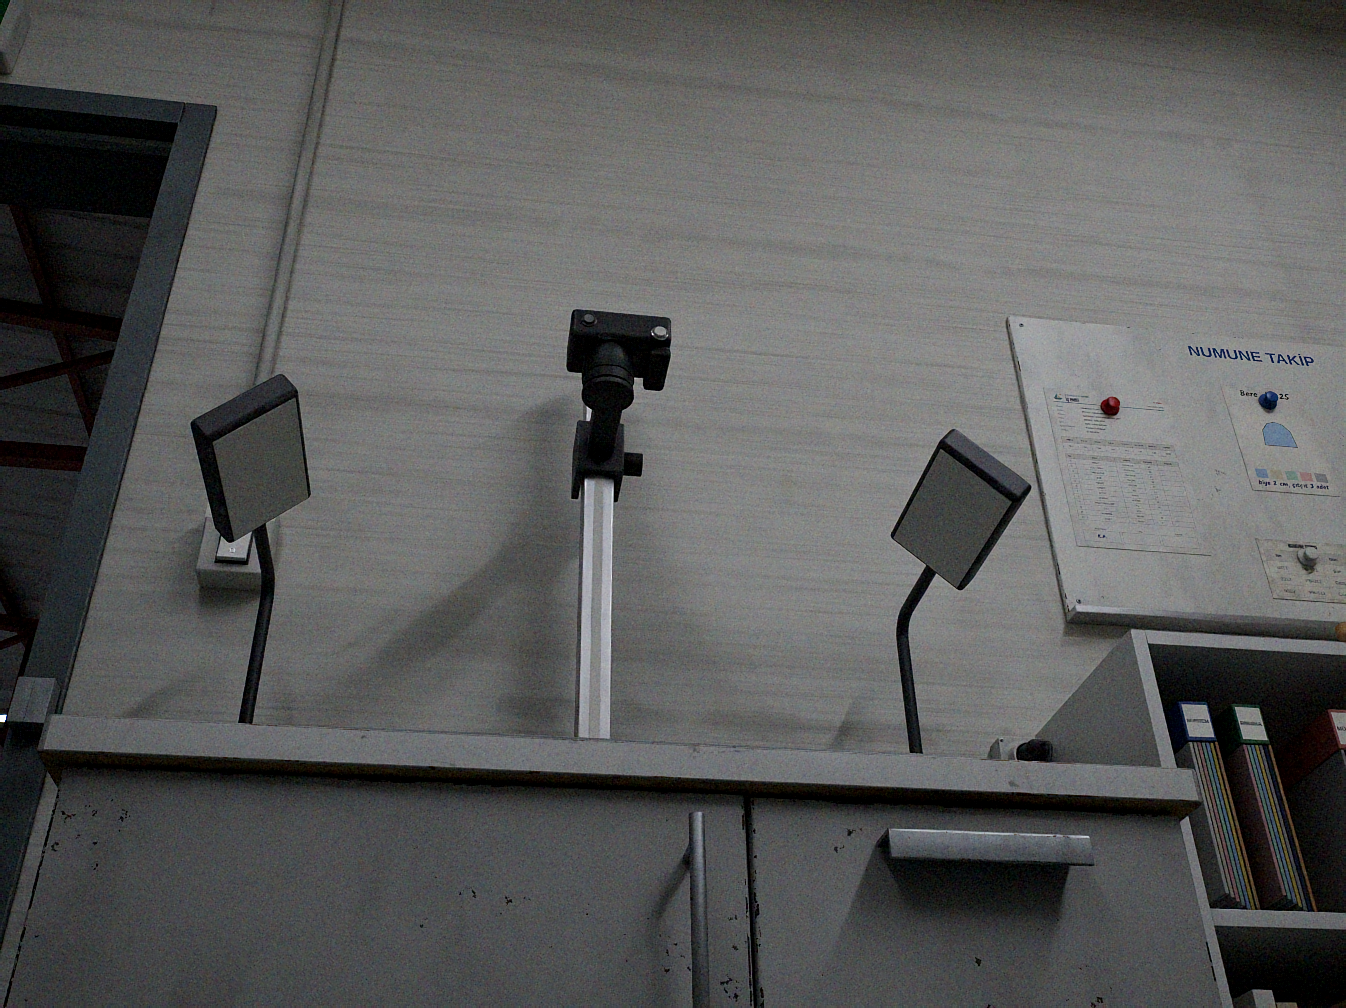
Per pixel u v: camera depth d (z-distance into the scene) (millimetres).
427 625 1768
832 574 1908
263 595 1642
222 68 2290
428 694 1715
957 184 2410
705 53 2506
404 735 1023
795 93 2482
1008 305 2260
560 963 962
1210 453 2130
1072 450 2089
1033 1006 996
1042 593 1945
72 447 6643
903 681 1715
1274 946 1449
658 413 2021
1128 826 1089
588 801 1032
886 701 1809
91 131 2199
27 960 910
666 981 966
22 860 1521
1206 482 2096
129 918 935
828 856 1037
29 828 1539
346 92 2303
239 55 2314
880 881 1032
